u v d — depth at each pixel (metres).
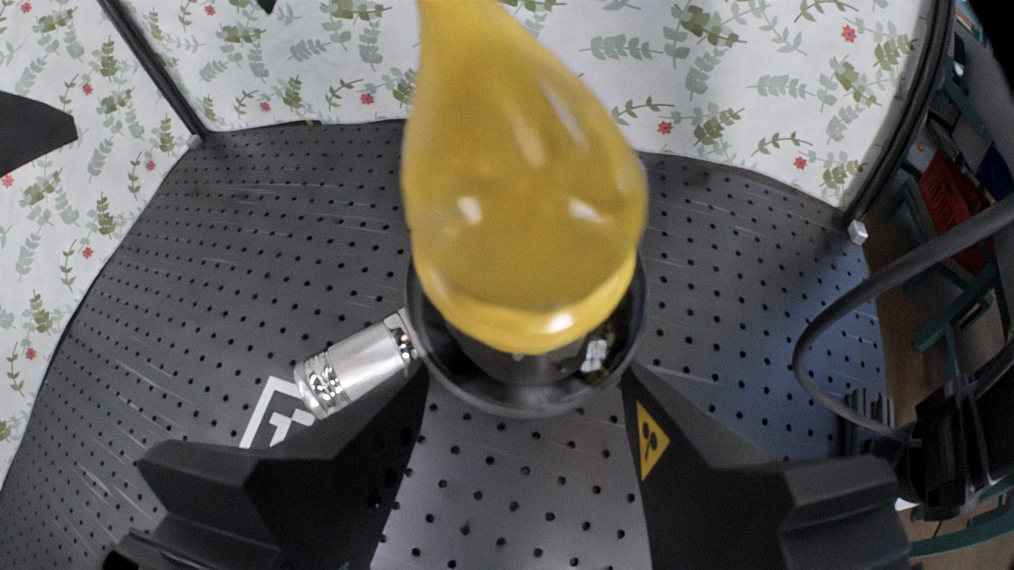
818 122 0.213
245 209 0.462
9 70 0.273
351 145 0.466
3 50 0.250
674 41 0.238
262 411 0.331
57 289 0.452
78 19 0.329
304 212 0.429
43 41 0.298
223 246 0.441
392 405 0.102
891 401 0.159
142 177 0.528
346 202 0.419
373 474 0.095
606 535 0.225
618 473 0.241
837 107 0.183
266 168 0.494
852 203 0.234
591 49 0.293
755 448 0.058
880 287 0.059
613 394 0.266
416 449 0.286
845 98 0.169
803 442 0.200
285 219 0.432
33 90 0.317
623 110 0.330
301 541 0.070
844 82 0.158
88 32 0.354
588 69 0.314
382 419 0.098
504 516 0.250
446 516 0.259
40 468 0.373
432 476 0.275
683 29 0.224
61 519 0.332
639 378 0.094
